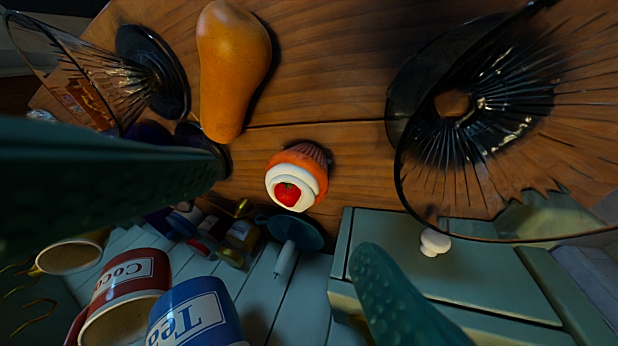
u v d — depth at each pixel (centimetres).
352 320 17.1
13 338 16.0
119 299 14.5
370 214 20.9
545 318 9.8
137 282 16.6
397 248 16.5
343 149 17.6
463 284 12.6
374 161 17.3
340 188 21.4
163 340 11.1
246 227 33.7
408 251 16.0
